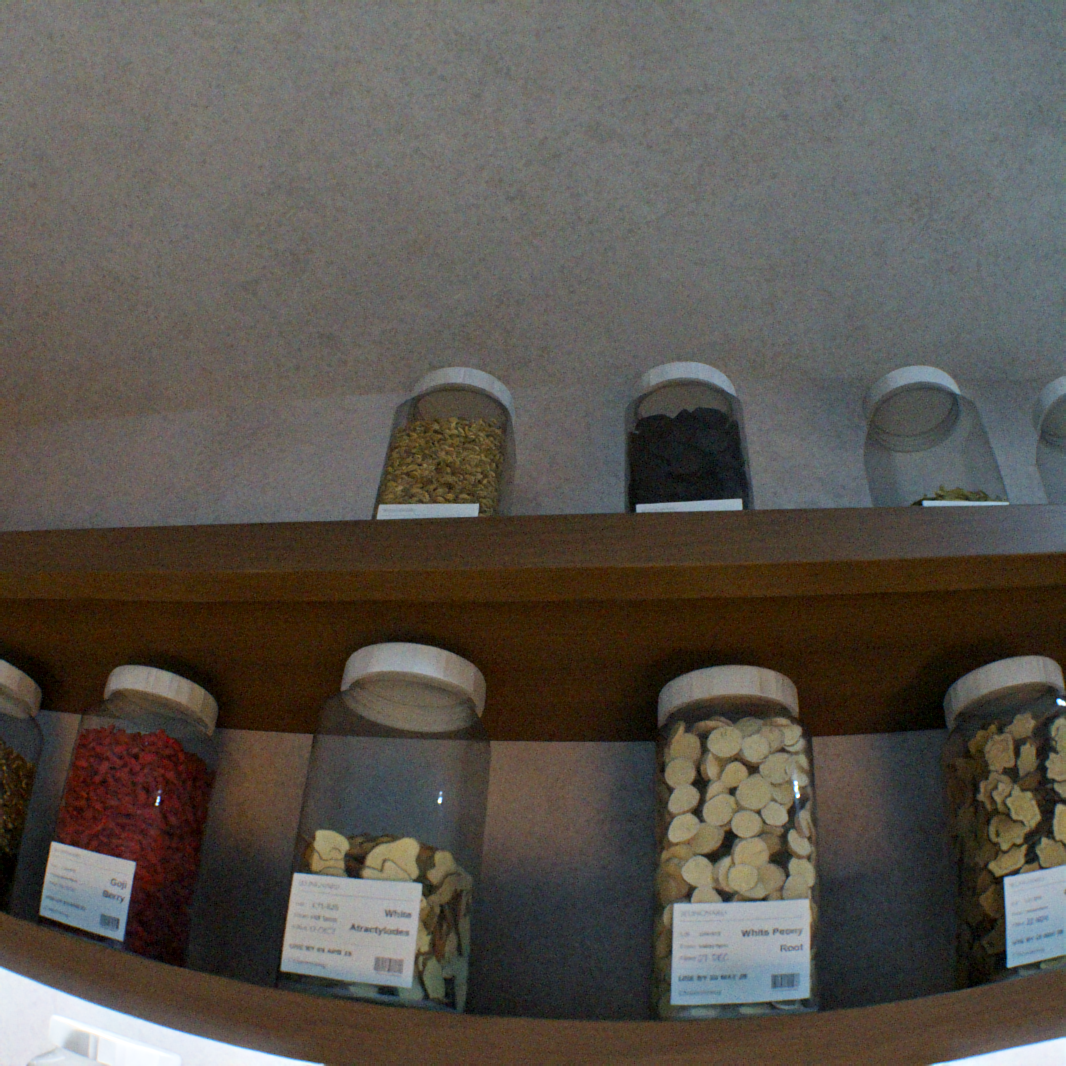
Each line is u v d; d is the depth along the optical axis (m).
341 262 0.831
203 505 0.916
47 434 1.040
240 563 0.497
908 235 0.746
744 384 0.916
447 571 0.478
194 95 0.669
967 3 0.533
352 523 0.504
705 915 0.406
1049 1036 0.276
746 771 0.453
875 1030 0.301
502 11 0.607
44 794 0.723
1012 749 0.439
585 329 0.885
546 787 0.682
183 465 0.959
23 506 0.965
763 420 0.882
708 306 0.847
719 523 0.470
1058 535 0.433
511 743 0.710
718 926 0.401
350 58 0.646
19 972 0.350
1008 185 0.676
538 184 0.747
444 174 0.744
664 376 0.659
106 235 0.799
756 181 0.723
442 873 0.430
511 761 0.700
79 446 1.012
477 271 0.833
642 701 0.633
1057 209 0.683
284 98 0.678
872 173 0.697
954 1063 0.485
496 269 0.830
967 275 0.772
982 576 0.449
